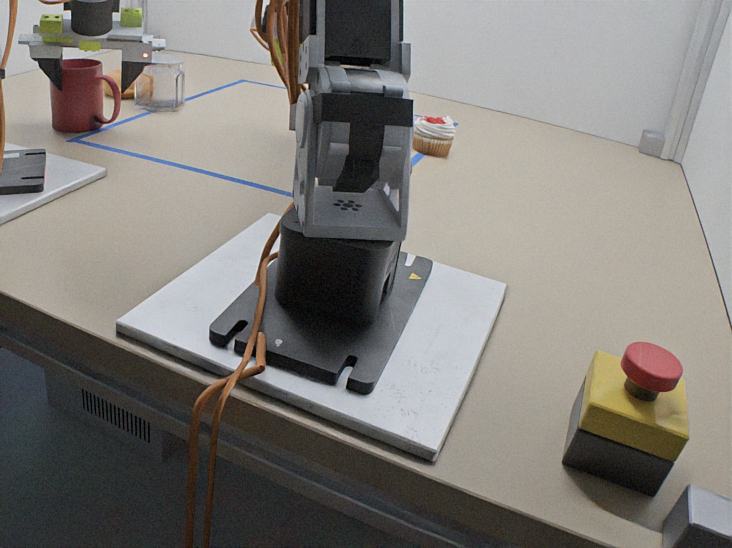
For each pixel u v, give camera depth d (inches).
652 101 39.06
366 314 18.96
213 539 41.72
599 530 13.00
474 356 18.43
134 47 33.83
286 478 18.33
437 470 15.05
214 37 58.13
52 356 22.80
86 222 26.99
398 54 18.01
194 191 30.05
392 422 16.01
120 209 28.17
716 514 11.43
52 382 51.54
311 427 16.52
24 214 27.64
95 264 23.87
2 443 49.13
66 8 32.45
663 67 37.72
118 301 21.69
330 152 17.31
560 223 28.20
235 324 19.16
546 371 18.40
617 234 27.40
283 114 41.95
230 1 55.65
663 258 25.35
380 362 17.57
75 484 45.77
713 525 11.19
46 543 41.03
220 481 46.33
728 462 14.52
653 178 35.05
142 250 24.88
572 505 13.74
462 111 45.34
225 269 22.82
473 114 44.80
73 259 24.18
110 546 41.05
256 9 28.95
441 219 28.03
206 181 31.17
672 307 21.67
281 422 17.00
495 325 20.64
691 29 35.70
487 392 17.61
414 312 20.54
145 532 42.16
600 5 38.64
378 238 18.26
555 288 22.85
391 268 19.72
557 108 43.50
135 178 31.38
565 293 22.53
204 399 16.88
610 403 13.81
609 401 13.87
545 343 19.70
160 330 19.52
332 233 18.26
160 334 19.34
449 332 19.54
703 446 15.12
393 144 17.26
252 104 43.95
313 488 17.87
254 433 17.76
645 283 23.30
